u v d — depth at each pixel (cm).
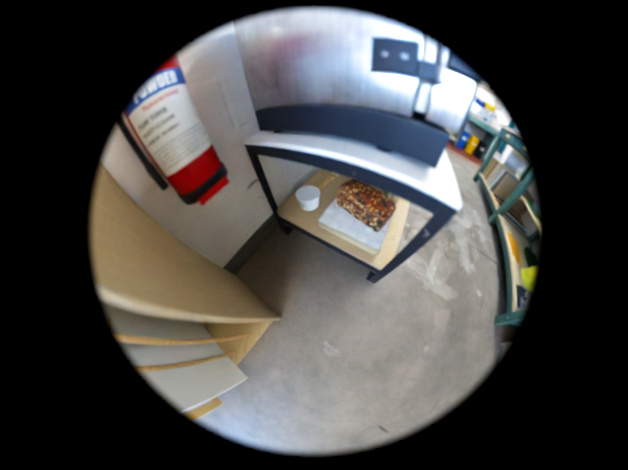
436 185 18.3
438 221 20.9
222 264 58.8
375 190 51.4
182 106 12.2
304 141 29.5
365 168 23.6
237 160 43.8
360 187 52.7
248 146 37.8
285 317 56.5
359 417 24.9
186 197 23.9
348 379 38.1
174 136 14.1
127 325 10.0
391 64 9.2
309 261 71.7
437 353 36.1
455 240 68.8
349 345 47.4
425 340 41.9
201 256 44.0
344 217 60.3
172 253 23.6
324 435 19.5
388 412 23.7
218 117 28.8
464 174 116.5
